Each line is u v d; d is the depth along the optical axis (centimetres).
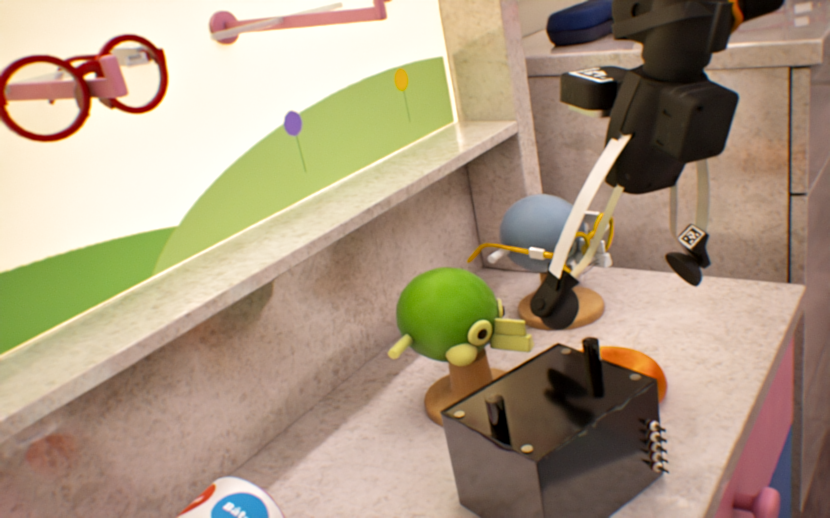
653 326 86.4
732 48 89.2
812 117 90.7
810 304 101.8
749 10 53.0
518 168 97.8
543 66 101.9
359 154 83.8
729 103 53.8
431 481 67.7
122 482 63.2
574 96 61.8
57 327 57.4
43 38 54.7
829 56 96.9
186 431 68.1
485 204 102.8
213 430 70.6
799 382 103.5
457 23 93.3
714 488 62.0
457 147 87.5
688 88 53.9
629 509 61.1
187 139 65.4
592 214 90.6
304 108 76.4
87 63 41.7
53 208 56.4
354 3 81.1
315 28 76.7
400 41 88.0
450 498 65.3
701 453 65.9
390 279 90.4
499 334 72.4
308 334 79.8
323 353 82.0
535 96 104.6
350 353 85.6
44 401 48.4
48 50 55.1
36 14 54.2
